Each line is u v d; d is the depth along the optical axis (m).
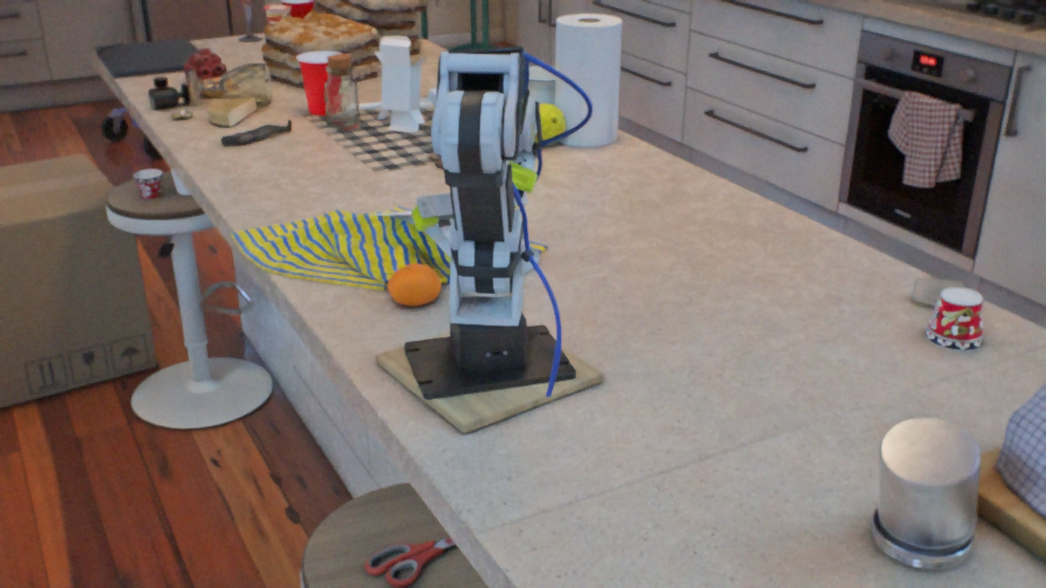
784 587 0.938
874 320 1.408
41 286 2.858
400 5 2.698
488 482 1.080
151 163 4.833
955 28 3.211
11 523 2.471
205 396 2.935
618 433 1.162
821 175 3.883
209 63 2.484
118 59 2.696
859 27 3.579
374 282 1.505
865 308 1.441
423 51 2.836
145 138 4.829
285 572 2.318
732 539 0.998
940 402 1.221
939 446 0.936
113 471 2.660
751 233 1.682
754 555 0.978
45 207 2.858
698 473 1.094
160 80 2.296
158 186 2.675
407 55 2.095
